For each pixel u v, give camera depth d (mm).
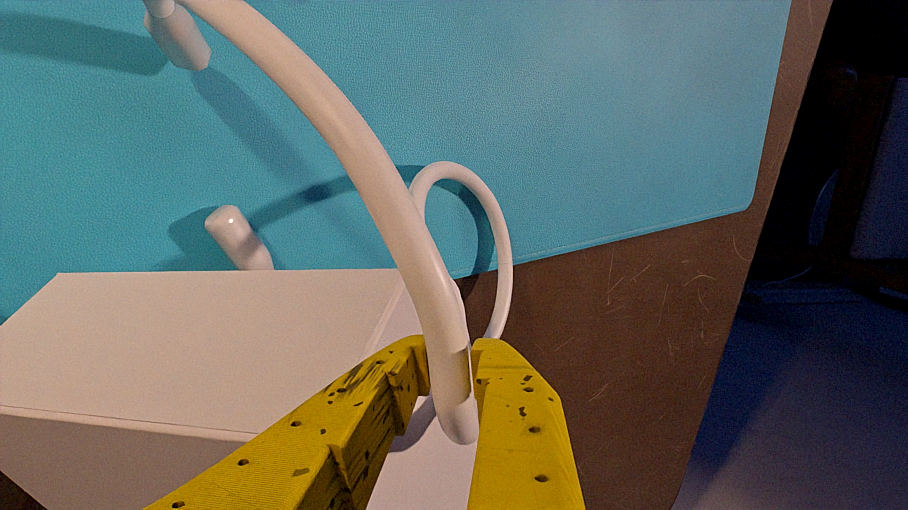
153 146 220
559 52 318
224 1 116
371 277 152
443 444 170
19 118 195
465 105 293
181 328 155
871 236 1394
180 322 157
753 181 469
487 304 344
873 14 2030
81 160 208
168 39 185
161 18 172
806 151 2035
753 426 978
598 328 412
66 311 175
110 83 206
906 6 2156
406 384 111
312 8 238
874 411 1174
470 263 325
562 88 326
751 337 1542
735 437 922
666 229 425
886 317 2256
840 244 1429
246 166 241
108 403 139
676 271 448
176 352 147
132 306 169
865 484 855
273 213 253
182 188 230
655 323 452
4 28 186
